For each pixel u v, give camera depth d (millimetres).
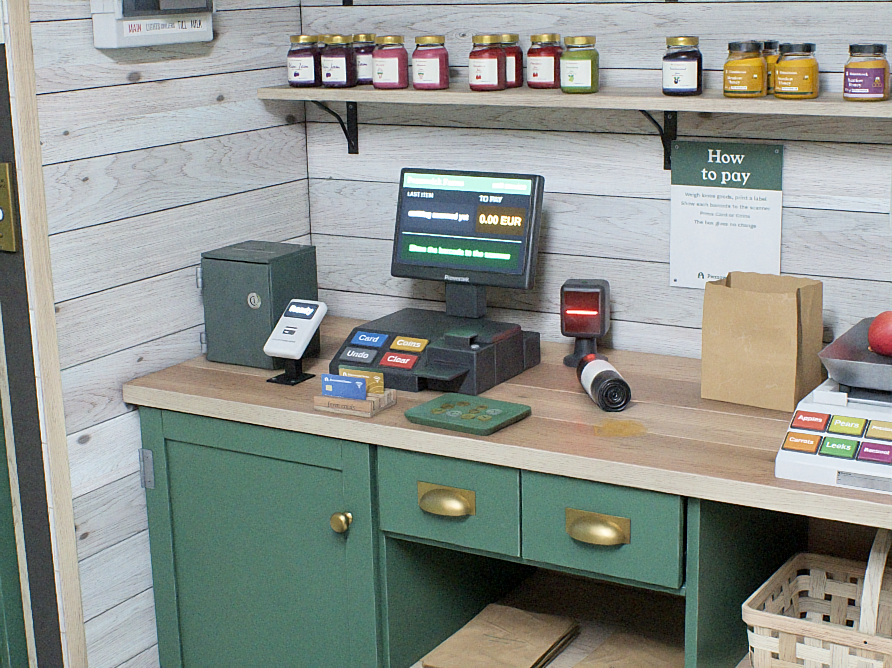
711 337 2463
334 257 3130
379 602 2513
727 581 2316
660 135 2646
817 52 2513
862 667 2181
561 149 2802
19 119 2405
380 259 3071
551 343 2885
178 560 2729
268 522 2593
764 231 2623
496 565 2851
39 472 2564
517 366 2660
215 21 2809
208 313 2784
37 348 2499
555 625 2672
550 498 2275
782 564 2568
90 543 2659
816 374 2455
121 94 2610
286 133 3039
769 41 2463
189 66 2758
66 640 2628
